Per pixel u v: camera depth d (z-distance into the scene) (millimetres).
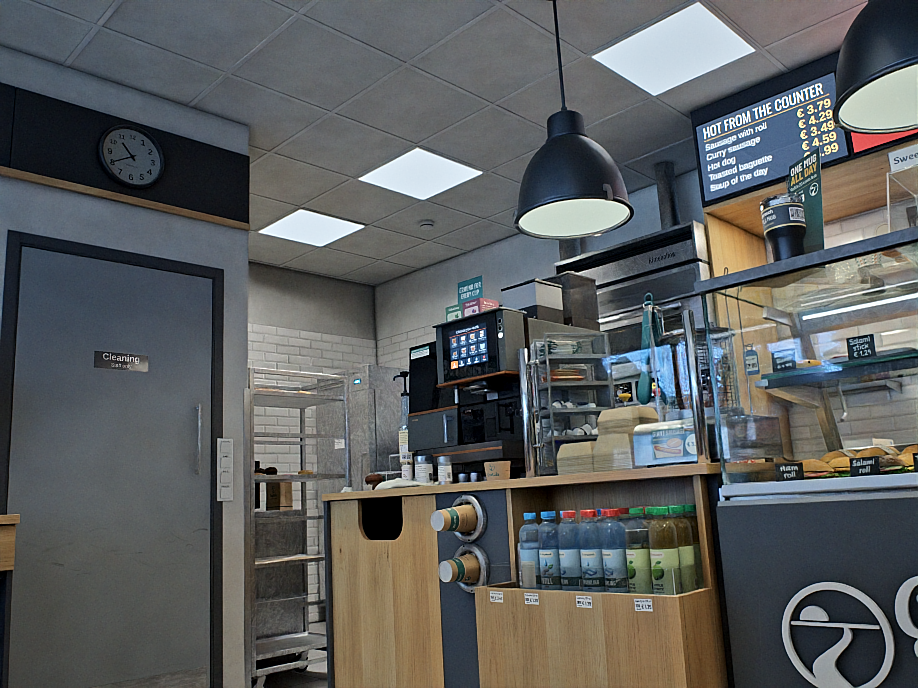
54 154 3379
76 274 3377
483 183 5096
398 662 2565
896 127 2348
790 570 1704
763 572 1745
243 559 3700
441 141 4471
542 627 1974
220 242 3914
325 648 4262
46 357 3229
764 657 1723
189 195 3816
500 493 2326
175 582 3448
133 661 3258
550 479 2174
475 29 3420
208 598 3542
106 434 3349
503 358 2649
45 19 3163
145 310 3573
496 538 2318
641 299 4258
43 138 3357
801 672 1647
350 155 4583
